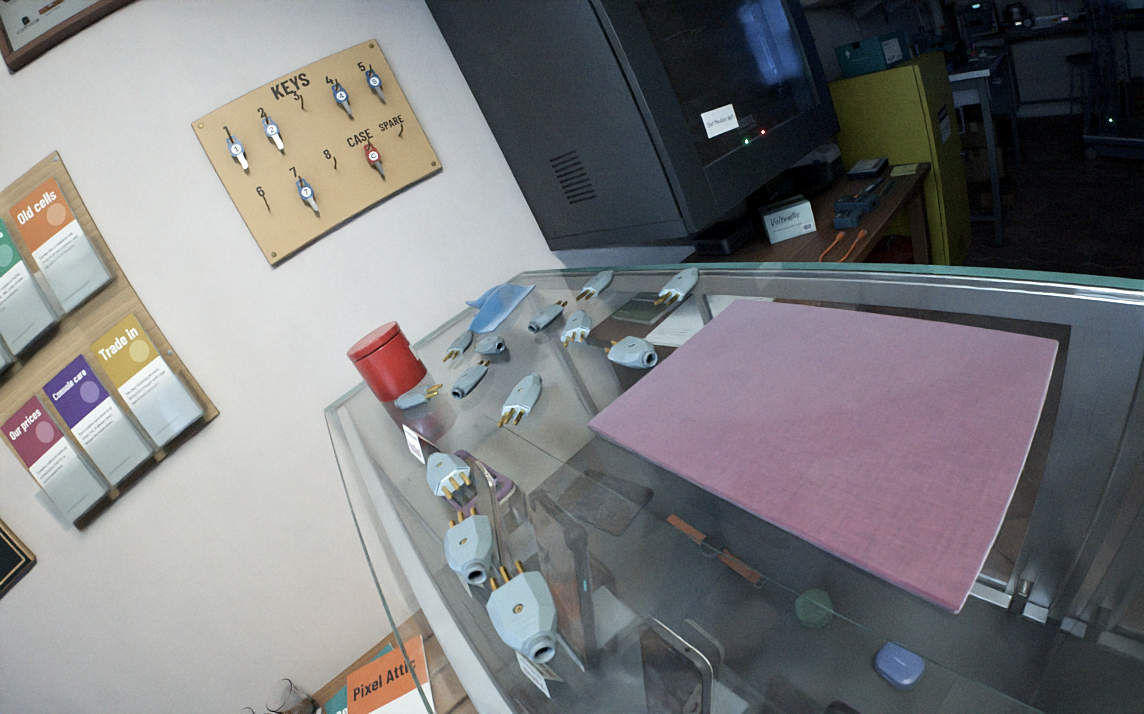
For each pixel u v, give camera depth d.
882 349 0.277
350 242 0.794
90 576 0.576
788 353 0.324
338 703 0.779
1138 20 1.470
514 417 0.440
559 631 0.437
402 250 0.851
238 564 0.748
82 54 0.447
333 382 0.818
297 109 0.678
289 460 0.789
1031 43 2.554
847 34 1.685
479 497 0.570
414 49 0.780
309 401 0.797
